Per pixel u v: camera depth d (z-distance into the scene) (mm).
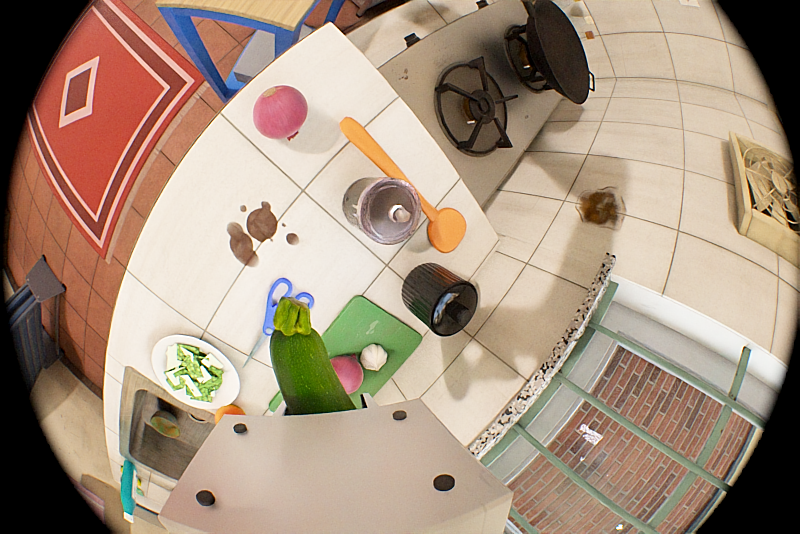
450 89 412
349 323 441
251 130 284
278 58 263
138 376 250
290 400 112
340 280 421
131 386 240
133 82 439
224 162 279
